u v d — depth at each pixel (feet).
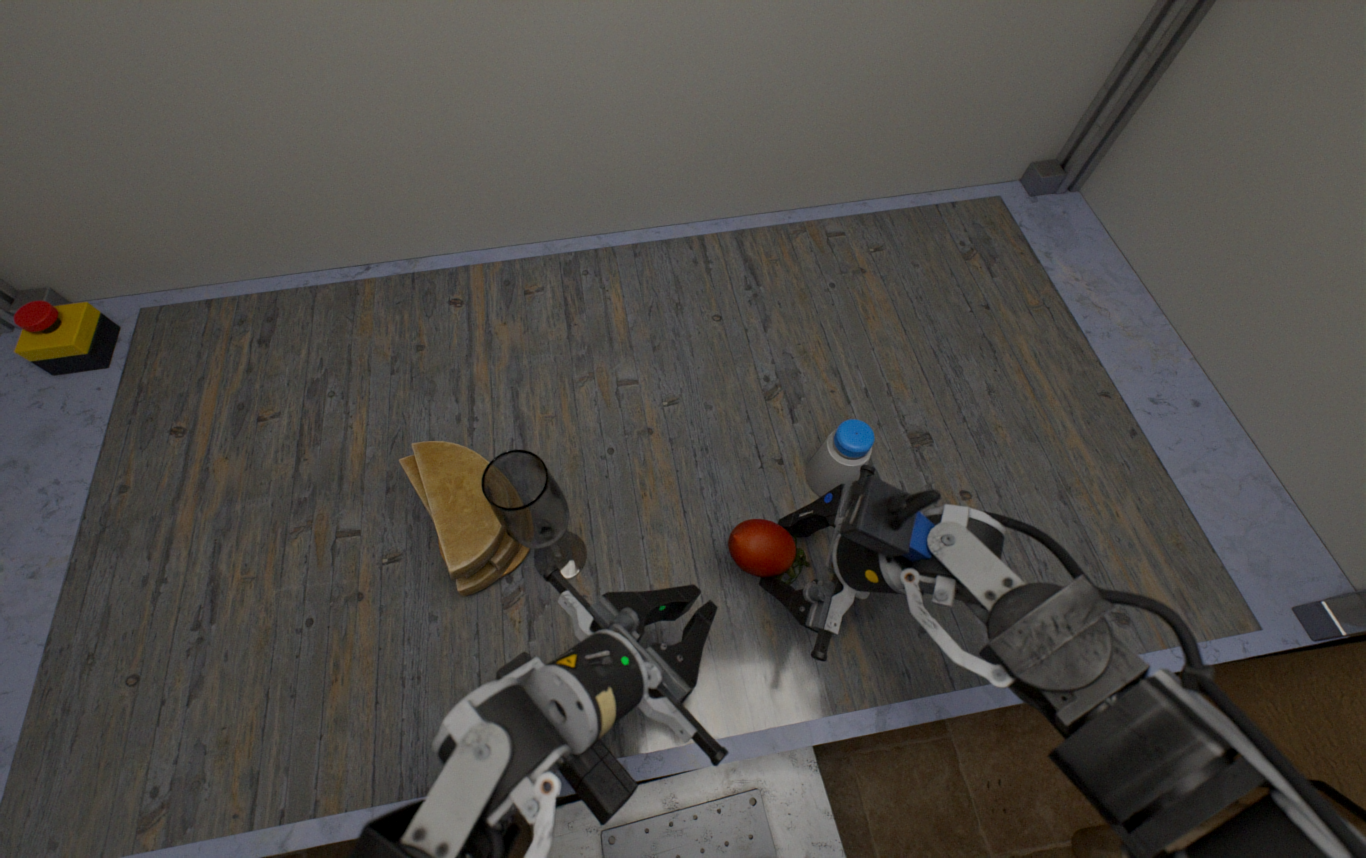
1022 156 2.980
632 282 2.805
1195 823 1.034
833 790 3.871
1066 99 2.729
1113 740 1.095
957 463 2.382
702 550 2.222
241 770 1.898
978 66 2.508
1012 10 2.324
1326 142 2.030
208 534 2.250
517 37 2.100
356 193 2.520
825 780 3.897
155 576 2.178
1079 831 3.729
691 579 2.173
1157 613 1.104
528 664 1.261
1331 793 3.161
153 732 1.947
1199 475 2.361
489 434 2.442
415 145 2.381
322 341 2.652
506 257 2.878
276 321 2.702
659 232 2.952
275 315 2.717
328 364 2.597
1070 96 2.719
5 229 2.389
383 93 2.186
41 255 2.516
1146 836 1.071
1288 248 2.192
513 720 1.103
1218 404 2.507
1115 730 1.096
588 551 2.220
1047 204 3.039
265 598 2.142
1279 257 2.225
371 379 2.562
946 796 3.856
